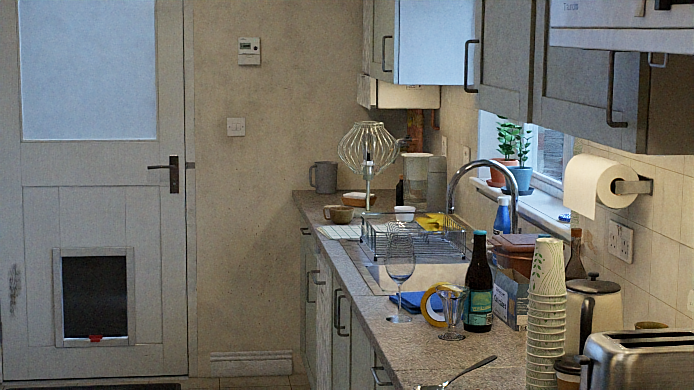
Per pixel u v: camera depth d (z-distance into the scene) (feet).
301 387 16.952
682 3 4.272
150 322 17.213
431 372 8.110
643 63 6.021
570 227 10.244
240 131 16.885
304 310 16.737
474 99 9.559
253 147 16.977
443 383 7.860
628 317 8.916
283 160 17.067
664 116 6.075
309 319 16.194
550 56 7.627
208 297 17.239
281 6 16.711
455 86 14.877
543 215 11.037
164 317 17.197
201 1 16.547
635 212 8.746
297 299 17.428
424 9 13.474
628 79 6.181
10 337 16.935
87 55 16.503
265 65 16.813
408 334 9.112
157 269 17.102
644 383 6.485
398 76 13.590
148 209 16.945
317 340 14.864
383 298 10.318
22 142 16.528
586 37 5.344
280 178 17.103
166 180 16.881
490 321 9.183
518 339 8.991
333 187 16.790
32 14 16.313
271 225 17.196
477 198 13.760
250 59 16.681
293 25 16.776
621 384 6.485
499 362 8.366
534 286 7.378
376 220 14.500
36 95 16.495
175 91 16.697
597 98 6.732
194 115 16.789
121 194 16.858
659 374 6.493
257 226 17.170
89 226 16.868
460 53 13.613
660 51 4.489
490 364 8.315
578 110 7.006
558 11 5.757
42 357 17.045
